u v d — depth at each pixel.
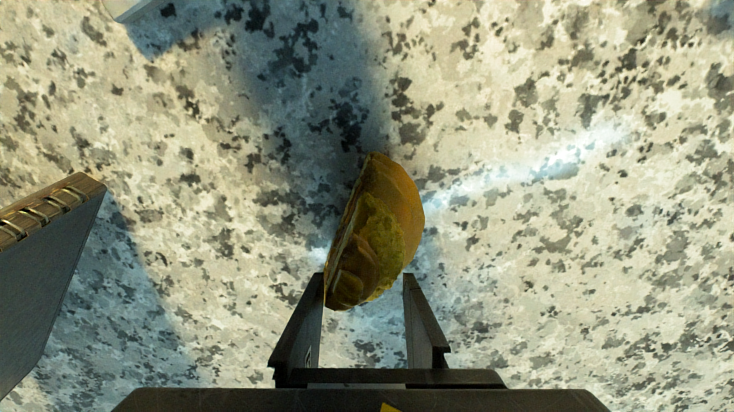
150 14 0.169
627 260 0.219
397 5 0.165
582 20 0.165
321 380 0.088
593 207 0.205
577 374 0.261
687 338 0.244
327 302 0.145
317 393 0.076
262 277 0.232
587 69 0.174
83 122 0.192
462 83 0.178
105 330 0.256
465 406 0.072
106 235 0.222
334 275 0.153
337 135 0.191
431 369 0.093
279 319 0.246
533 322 0.241
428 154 0.194
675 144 0.188
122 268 0.232
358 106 0.185
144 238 0.222
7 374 0.227
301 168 0.200
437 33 0.169
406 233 0.172
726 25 0.164
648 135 0.186
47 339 0.259
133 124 0.192
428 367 0.099
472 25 0.167
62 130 0.194
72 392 0.285
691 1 0.160
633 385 0.264
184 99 0.186
